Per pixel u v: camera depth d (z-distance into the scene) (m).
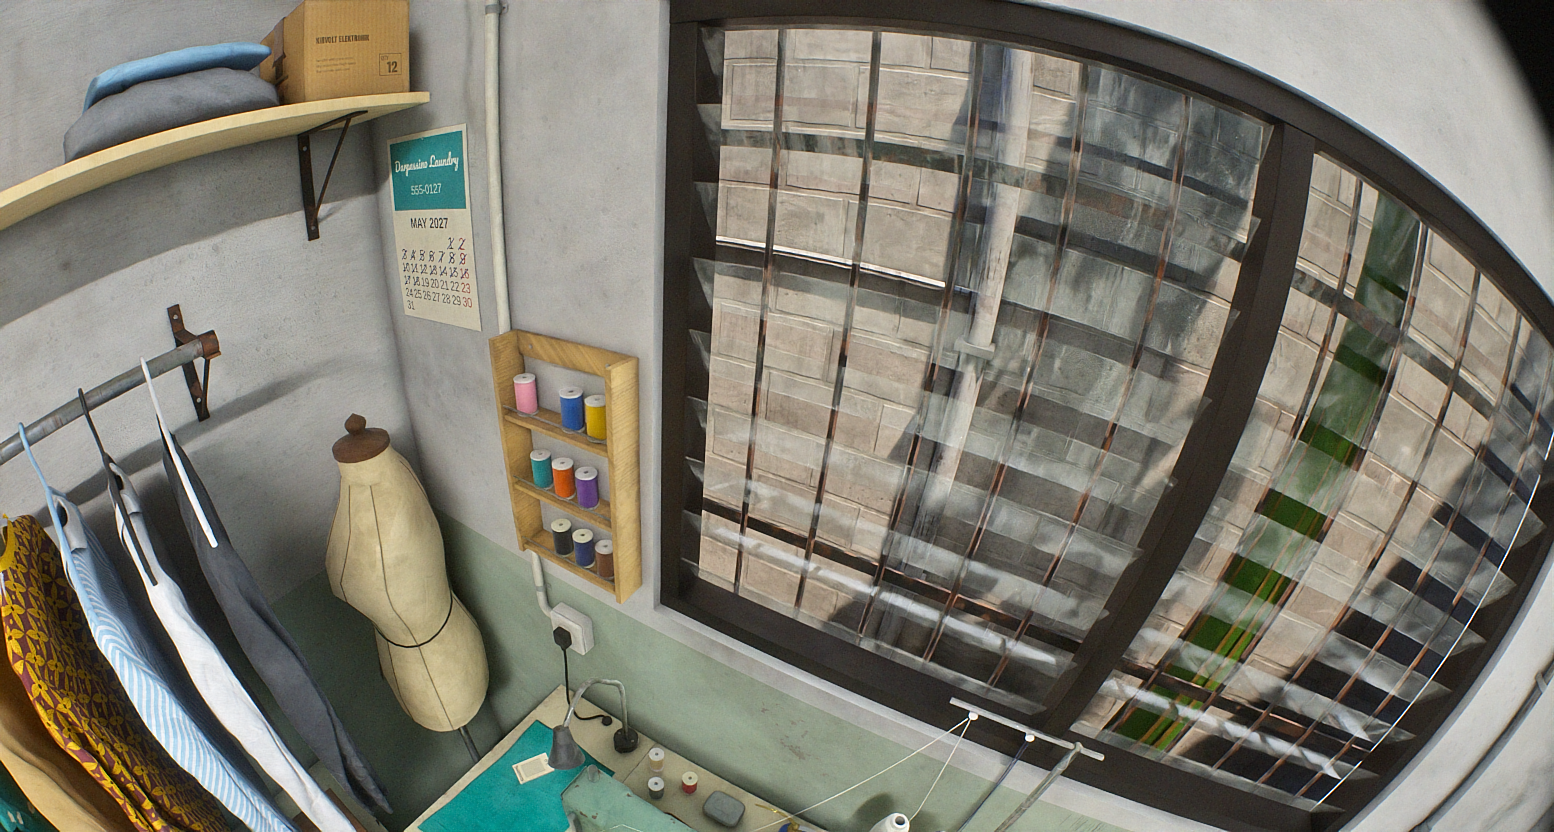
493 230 0.789
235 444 0.870
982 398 1.533
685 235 0.675
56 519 0.388
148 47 0.426
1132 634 0.562
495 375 0.874
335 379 1.028
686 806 1.077
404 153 0.846
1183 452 0.491
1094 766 0.678
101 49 0.353
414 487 0.992
